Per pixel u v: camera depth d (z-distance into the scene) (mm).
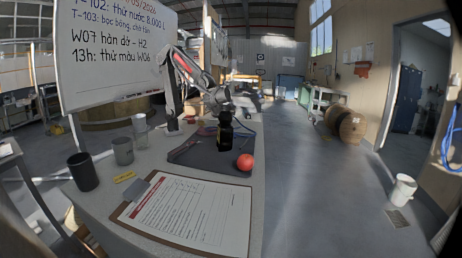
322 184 1306
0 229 82
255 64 6593
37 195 478
